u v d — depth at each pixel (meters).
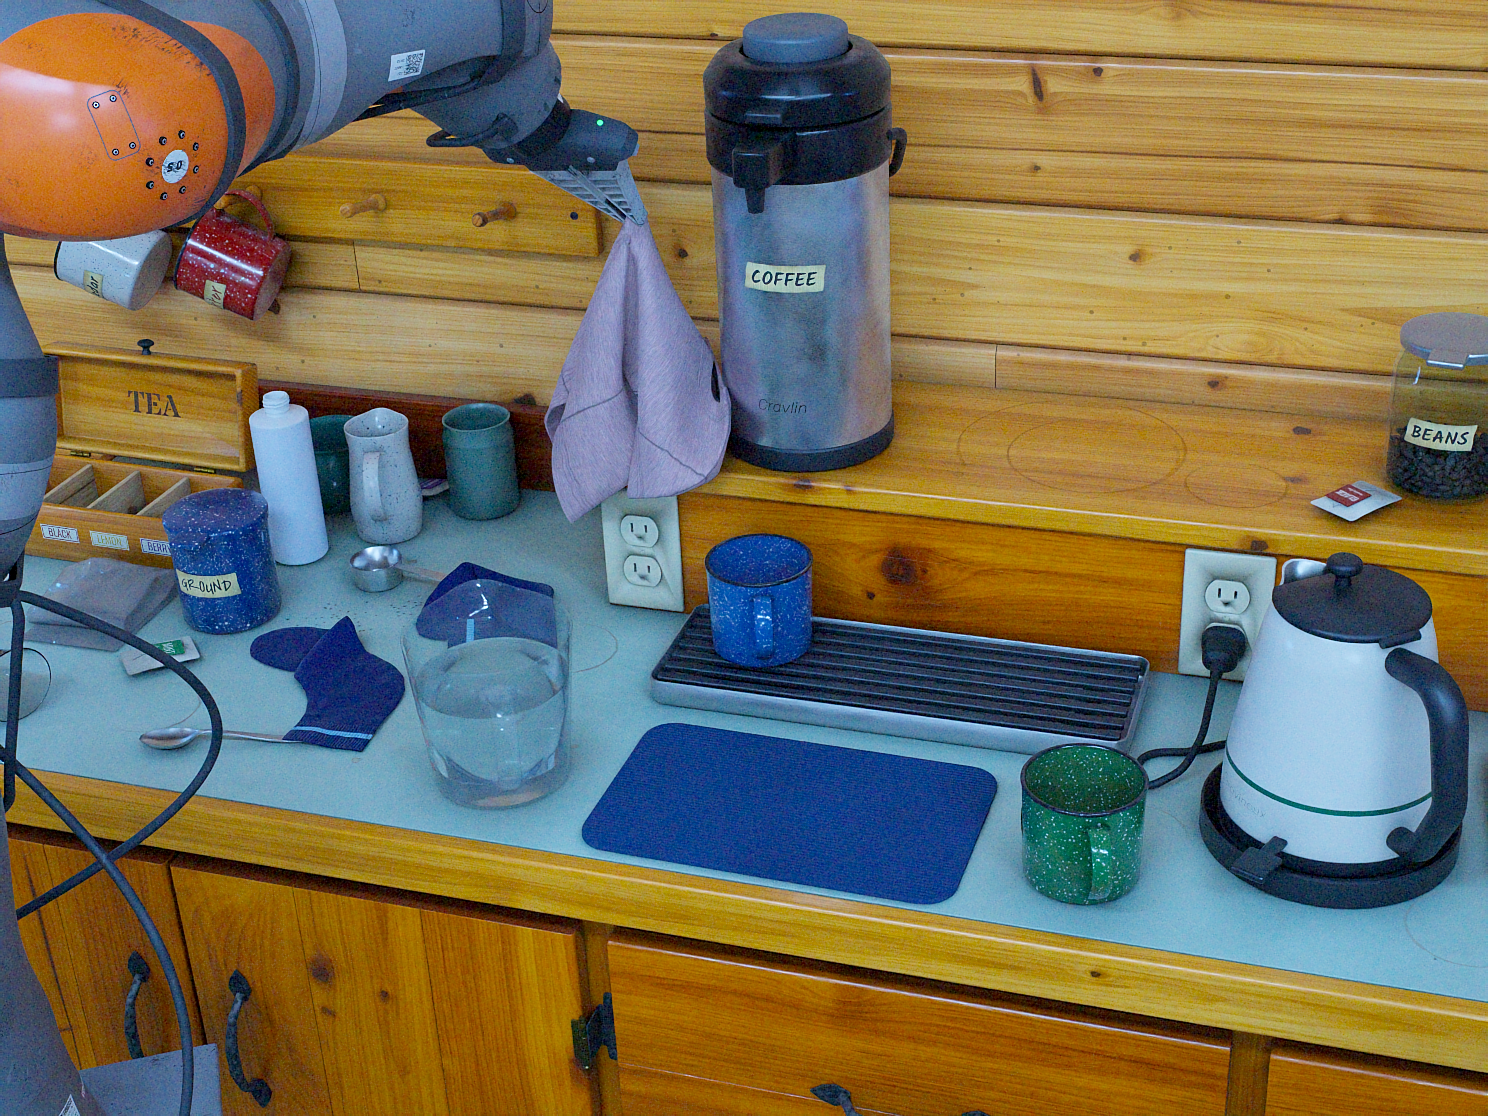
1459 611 1.633
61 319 2.187
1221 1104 1.475
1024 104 1.771
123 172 1.095
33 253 2.158
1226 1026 1.424
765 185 1.589
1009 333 1.871
